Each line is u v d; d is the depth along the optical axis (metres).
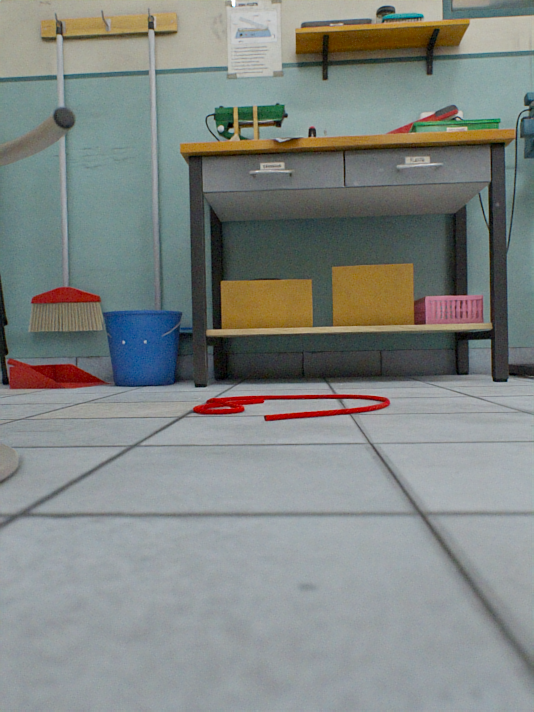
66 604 0.279
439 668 0.217
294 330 1.789
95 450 0.707
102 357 2.285
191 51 2.249
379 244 2.215
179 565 0.326
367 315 1.867
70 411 1.169
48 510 0.445
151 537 0.376
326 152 1.758
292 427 0.869
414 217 2.206
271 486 0.505
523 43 2.174
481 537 0.361
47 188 2.290
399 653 0.228
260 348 2.247
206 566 0.324
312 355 2.235
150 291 2.270
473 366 2.199
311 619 0.258
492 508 0.424
